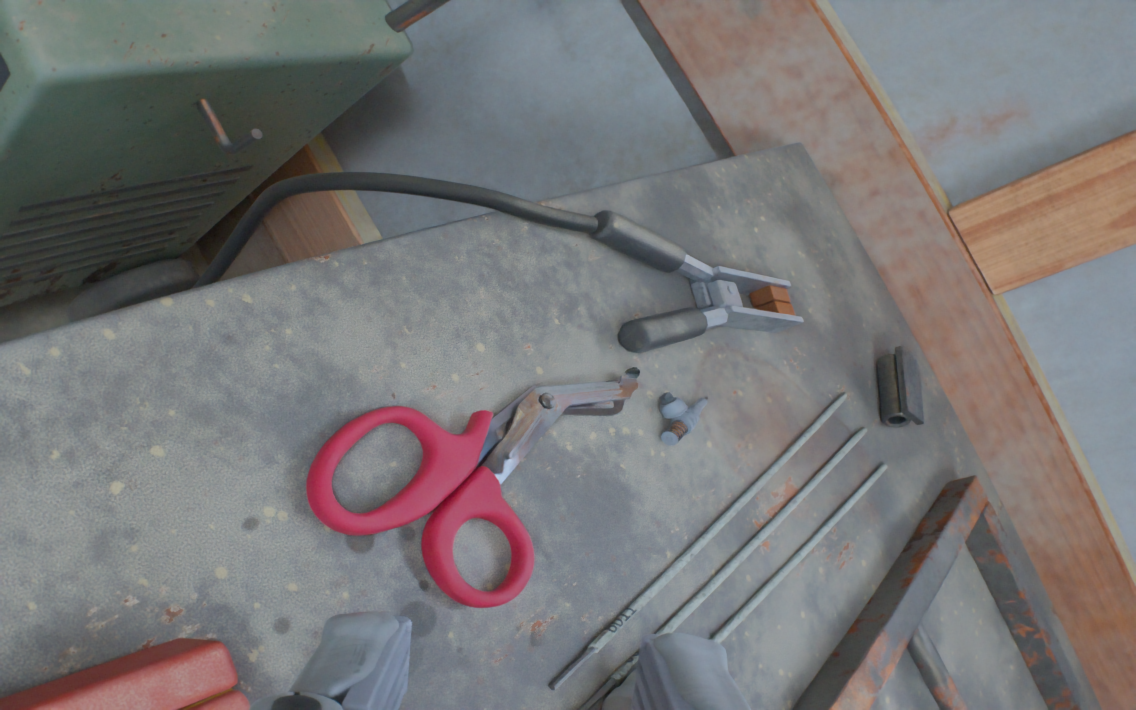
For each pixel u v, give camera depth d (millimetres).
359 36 785
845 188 791
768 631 477
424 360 386
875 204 783
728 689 133
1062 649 698
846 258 733
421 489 348
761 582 489
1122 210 676
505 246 449
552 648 373
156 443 291
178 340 310
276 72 732
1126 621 783
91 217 845
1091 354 764
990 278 752
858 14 767
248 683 280
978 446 808
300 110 843
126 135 709
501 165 1025
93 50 589
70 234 860
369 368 364
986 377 783
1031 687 690
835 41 749
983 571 690
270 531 308
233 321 329
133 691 226
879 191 777
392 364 373
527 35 948
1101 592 788
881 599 550
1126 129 686
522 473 400
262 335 335
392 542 341
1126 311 735
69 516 262
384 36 808
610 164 952
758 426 545
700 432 502
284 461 322
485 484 371
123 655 257
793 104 788
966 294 767
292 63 732
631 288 509
